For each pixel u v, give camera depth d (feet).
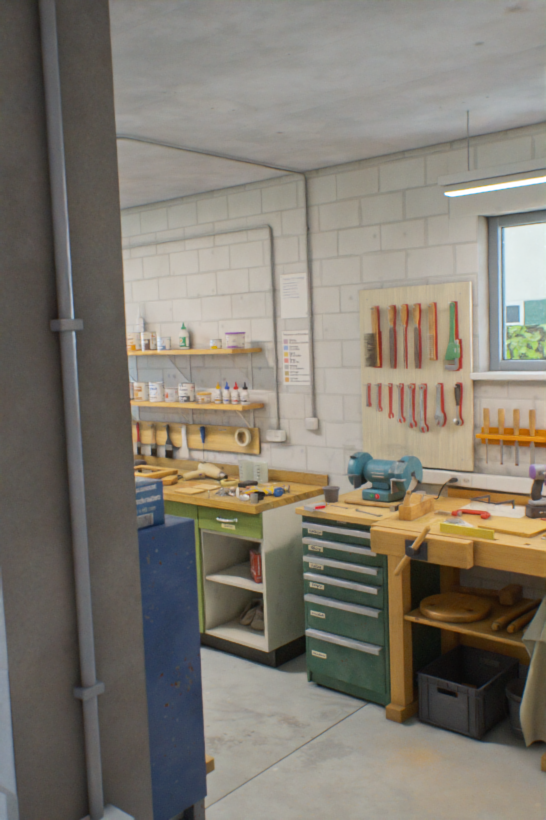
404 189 12.805
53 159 2.702
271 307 14.781
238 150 12.262
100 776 2.931
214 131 11.081
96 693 2.892
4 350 2.645
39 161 2.719
